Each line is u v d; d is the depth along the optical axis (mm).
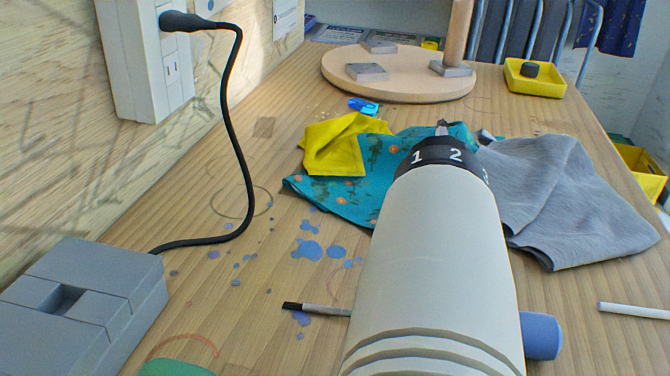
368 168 516
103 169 401
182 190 477
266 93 714
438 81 742
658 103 2285
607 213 465
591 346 336
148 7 359
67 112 347
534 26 1862
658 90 2305
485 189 171
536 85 766
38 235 339
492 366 101
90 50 360
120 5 349
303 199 477
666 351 335
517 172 504
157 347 314
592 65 2390
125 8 349
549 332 303
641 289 391
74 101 352
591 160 589
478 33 2053
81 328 270
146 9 357
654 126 2290
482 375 98
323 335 332
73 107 353
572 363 323
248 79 705
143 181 467
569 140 517
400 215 152
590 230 434
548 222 457
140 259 323
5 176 301
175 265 384
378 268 135
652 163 2135
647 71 2344
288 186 489
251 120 629
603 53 2234
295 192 481
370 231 438
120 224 425
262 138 586
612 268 412
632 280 400
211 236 418
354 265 397
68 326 270
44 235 345
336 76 735
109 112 396
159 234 416
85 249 328
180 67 424
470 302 115
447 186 160
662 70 2295
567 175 526
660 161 2182
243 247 408
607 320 359
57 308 300
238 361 310
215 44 575
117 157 418
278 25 797
